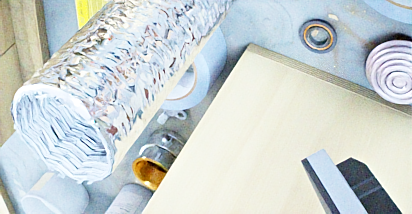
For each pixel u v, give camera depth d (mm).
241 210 419
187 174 436
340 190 130
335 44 508
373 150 478
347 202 126
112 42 251
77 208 832
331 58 529
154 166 701
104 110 232
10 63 674
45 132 269
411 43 463
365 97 523
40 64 679
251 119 484
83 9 569
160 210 410
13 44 667
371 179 135
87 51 245
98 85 235
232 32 557
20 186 936
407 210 438
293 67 538
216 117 480
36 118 266
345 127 493
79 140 277
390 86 480
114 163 244
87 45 248
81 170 265
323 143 476
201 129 469
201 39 297
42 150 266
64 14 634
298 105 504
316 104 508
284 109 498
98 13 273
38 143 265
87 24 267
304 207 428
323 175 137
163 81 266
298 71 536
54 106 276
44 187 818
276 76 526
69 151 272
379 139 488
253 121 483
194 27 288
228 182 435
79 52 244
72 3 618
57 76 232
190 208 415
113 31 256
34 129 265
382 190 130
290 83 522
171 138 676
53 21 648
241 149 460
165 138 675
